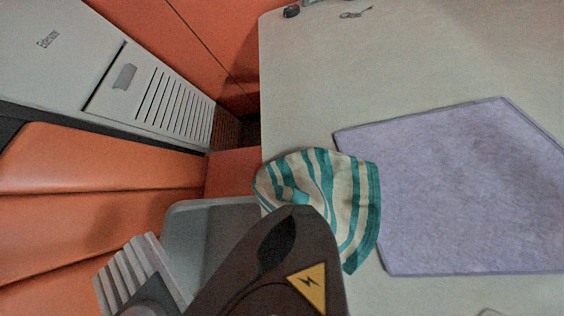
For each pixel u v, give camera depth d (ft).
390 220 0.614
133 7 1.542
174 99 2.206
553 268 0.463
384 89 0.876
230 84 2.770
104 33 1.545
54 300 0.853
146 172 1.430
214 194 1.943
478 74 0.770
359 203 0.666
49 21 1.208
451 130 0.687
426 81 0.828
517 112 0.649
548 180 0.542
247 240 0.269
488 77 0.752
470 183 0.595
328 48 1.137
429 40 0.930
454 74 0.803
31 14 1.130
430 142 0.690
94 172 1.102
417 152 0.688
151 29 1.758
